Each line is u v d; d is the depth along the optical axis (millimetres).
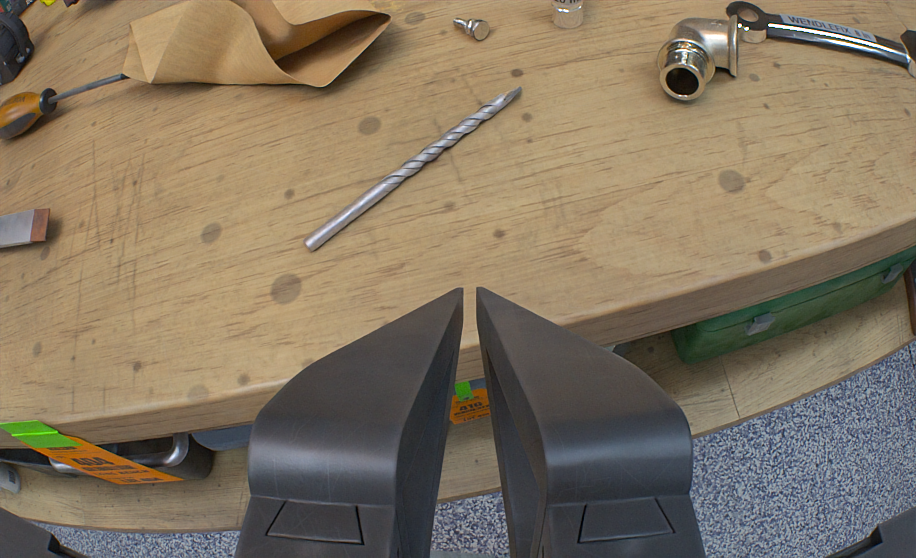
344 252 244
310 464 70
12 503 913
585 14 293
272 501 70
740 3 270
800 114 243
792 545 860
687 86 249
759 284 224
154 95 321
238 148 284
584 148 250
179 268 255
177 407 225
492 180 250
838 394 982
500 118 265
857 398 966
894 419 915
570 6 275
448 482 860
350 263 241
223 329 236
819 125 238
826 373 827
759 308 720
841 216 215
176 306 245
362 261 241
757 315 744
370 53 302
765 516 906
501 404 118
